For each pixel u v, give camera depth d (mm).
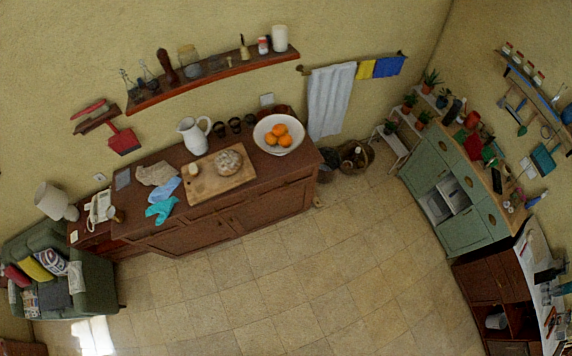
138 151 1131
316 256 1671
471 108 1265
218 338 1322
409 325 1300
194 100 1049
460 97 1333
